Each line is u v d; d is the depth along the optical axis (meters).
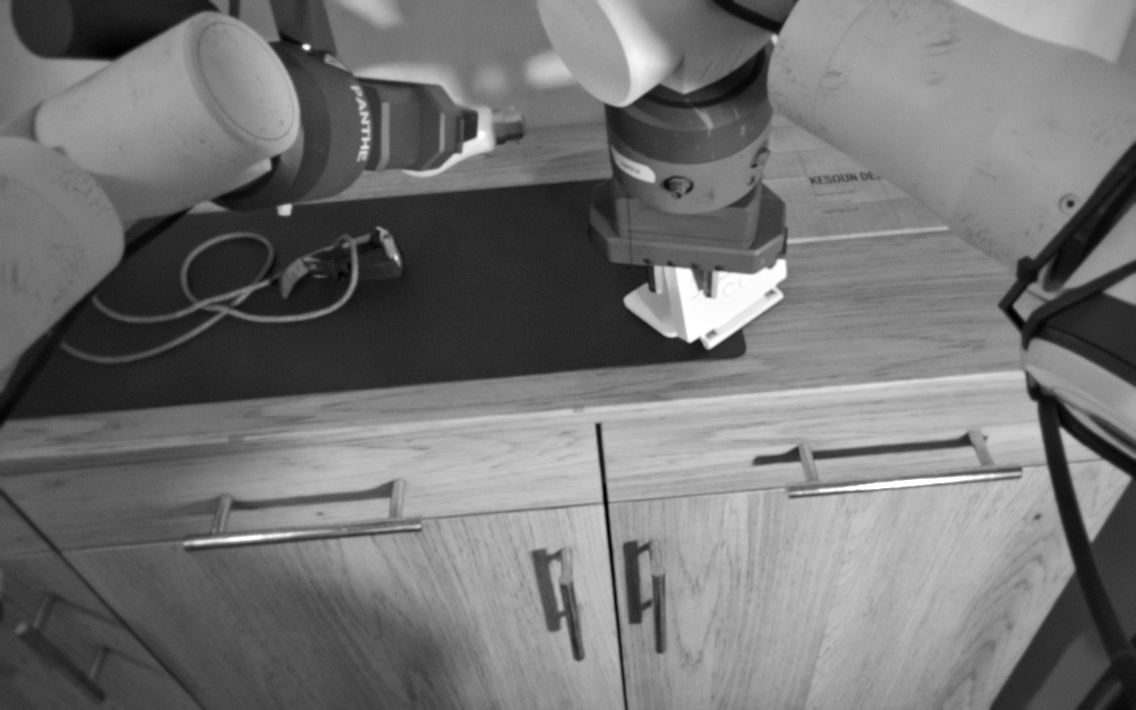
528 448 0.648
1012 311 0.270
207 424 0.627
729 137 0.432
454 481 0.671
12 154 0.331
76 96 0.397
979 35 0.298
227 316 0.702
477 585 0.781
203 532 0.697
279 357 0.667
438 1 0.780
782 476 0.693
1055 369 0.238
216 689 0.891
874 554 0.787
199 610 0.780
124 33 0.406
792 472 0.690
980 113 0.286
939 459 0.691
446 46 0.810
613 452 0.658
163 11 0.426
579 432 0.639
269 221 0.786
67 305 0.341
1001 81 0.285
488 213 0.776
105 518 0.676
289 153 0.460
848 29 0.316
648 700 0.978
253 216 0.793
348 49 0.806
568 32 0.384
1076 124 0.270
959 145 0.292
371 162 0.542
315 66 0.485
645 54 0.361
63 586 0.739
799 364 0.634
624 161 0.466
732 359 0.641
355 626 0.818
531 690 0.940
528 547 0.742
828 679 0.969
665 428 0.642
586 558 0.760
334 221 0.781
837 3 0.321
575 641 0.774
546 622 0.836
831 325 0.659
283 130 0.410
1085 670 1.026
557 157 0.833
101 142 0.391
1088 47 0.851
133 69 0.382
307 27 0.499
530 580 0.780
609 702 0.975
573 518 0.716
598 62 0.380
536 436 0.639
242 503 0.673
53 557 0.708
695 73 0.392
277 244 0.762
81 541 0.695
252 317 0.693
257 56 0.408
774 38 0.824
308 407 0.633
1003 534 0.776
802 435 0.658
